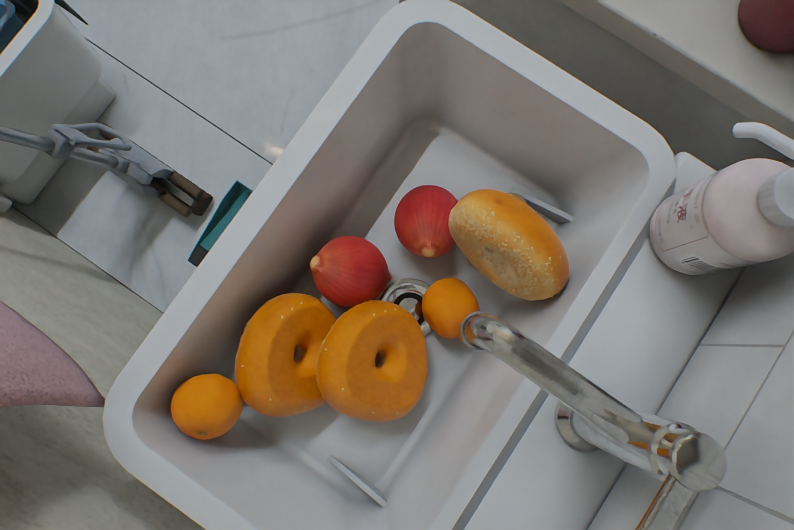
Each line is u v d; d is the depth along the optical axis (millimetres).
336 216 581
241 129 1331
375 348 512
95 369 711
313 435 570
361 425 572
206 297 458
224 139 1328
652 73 529
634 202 475
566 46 570
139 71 1350
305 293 589
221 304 480
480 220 461
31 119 1109
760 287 420
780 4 413
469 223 468
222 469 476
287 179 472
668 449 287
